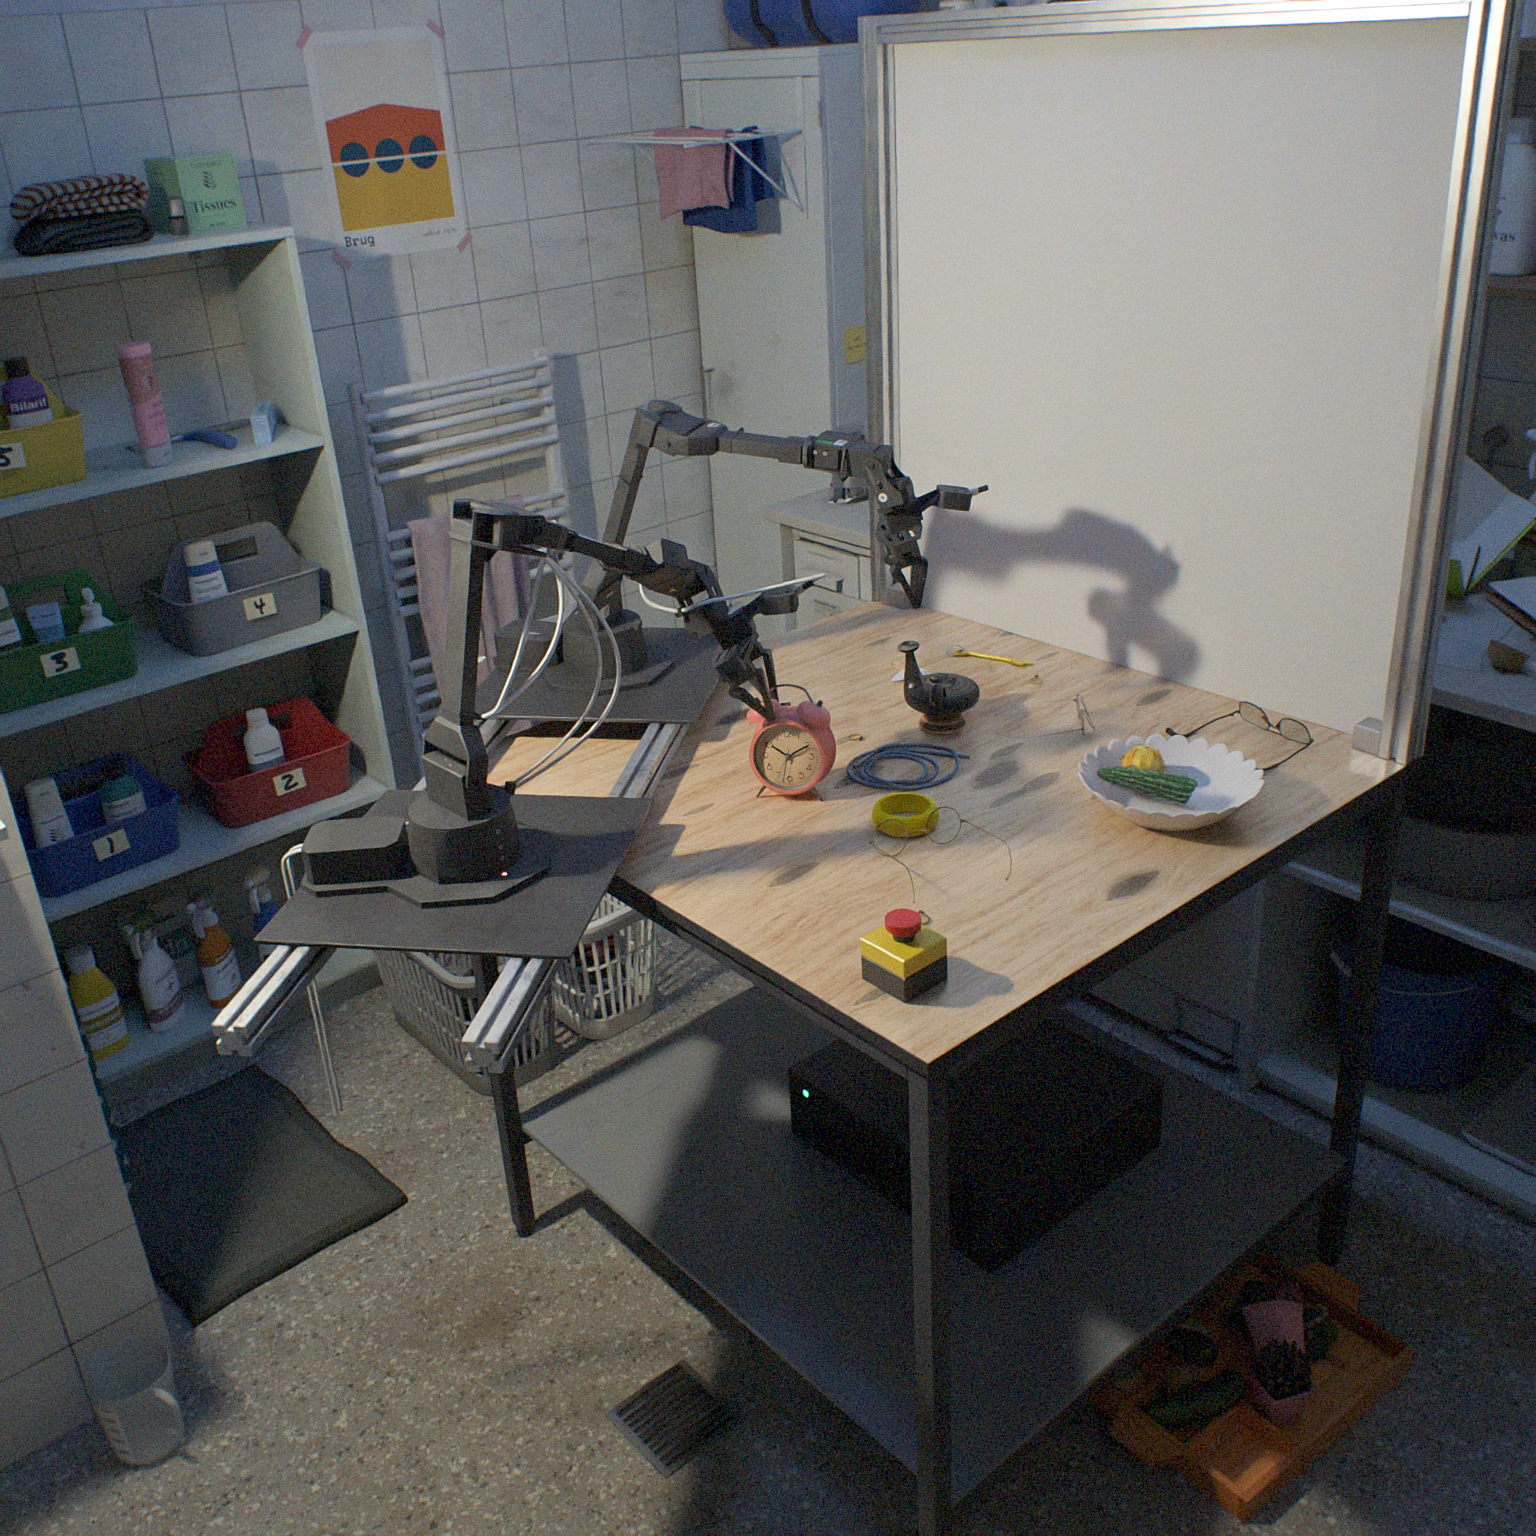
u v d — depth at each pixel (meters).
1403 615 1.992
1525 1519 2.030
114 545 2.967
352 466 3.234
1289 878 2.713
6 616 2.679
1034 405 2.399
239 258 2.901
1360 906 2.186
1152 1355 2.298
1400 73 1.814
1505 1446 2.131
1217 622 2.265
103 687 2.789
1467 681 2.283
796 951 1.740
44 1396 2.273
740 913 1.822
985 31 2.201
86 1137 2.196
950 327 2.482
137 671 2.836
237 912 3.368
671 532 3.840
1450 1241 2.485
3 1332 2.200
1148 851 1.895
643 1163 2.437
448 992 2.876
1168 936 1.802
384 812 2.026
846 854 1.935
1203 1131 2.424
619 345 3.578
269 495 3.136
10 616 2.686
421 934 1.740
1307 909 2.794
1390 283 1.906
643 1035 3.128
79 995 2.951
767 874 1.902
